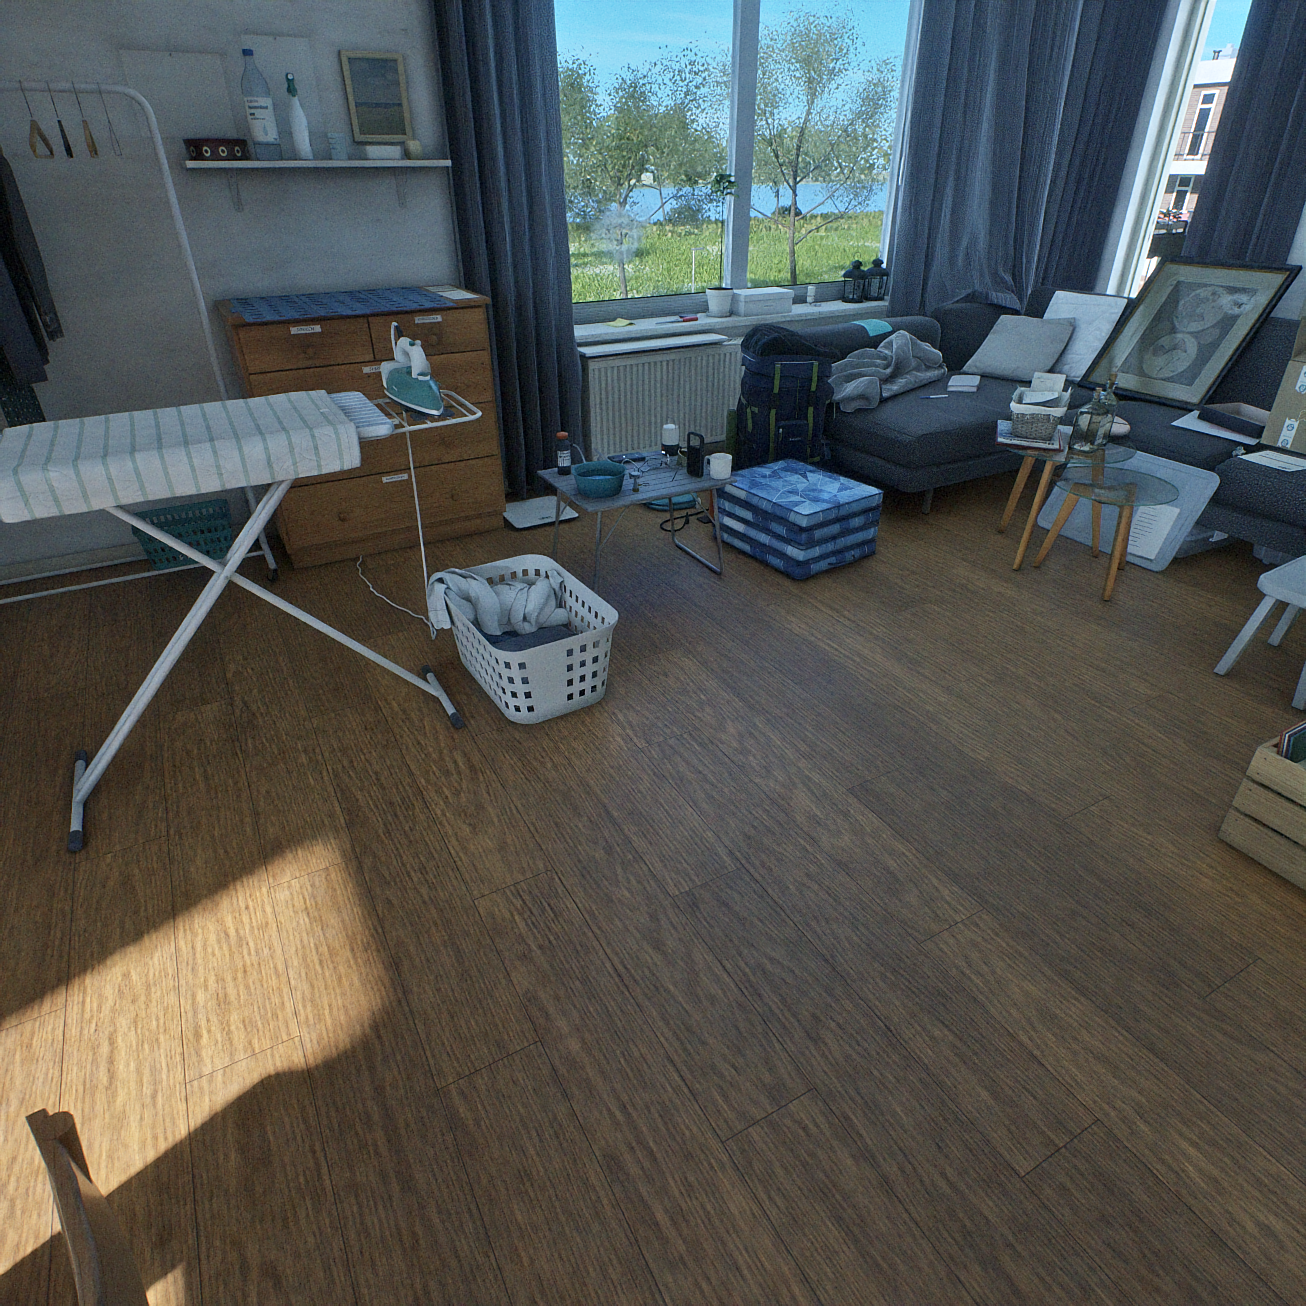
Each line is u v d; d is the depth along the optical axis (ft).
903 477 11.698
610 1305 3.843
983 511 12.491
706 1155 4.421
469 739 7.606
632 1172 4.348
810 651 8.950
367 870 6.205
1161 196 16.498
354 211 10.527
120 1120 4.592
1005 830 6.555
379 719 7.883
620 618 9.607
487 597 8.333
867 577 10.530
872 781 7.076
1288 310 14.494
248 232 10.081
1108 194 16.108
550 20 10.129
